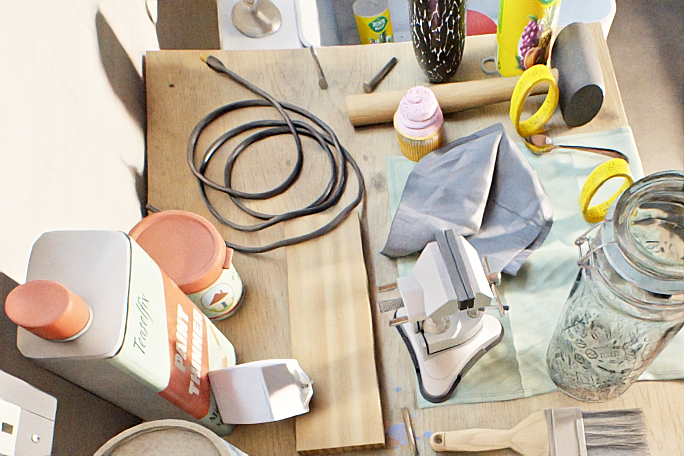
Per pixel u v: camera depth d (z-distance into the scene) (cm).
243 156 59.0
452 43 58.2
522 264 53.5
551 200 57.9
